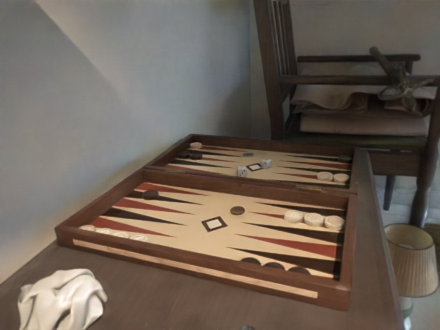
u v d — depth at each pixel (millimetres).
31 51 433
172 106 830
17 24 411
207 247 429
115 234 451
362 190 563
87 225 474
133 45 650
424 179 977
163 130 795
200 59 980
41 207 468
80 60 518
